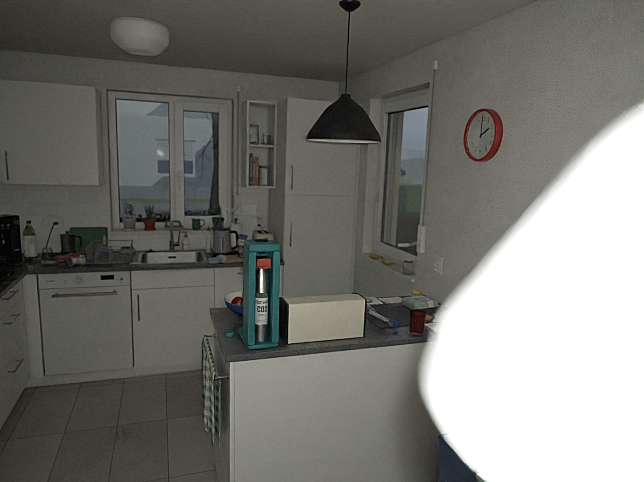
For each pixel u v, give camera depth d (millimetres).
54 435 2823
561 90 1903
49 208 3668
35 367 3309
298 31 2639
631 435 155
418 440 2320
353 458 2212
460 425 218
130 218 3945
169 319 3558
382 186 3666
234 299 2361
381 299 2793
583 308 190
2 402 2732
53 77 3531
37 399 3226
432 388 257
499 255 275
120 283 3399
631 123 236
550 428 174
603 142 248
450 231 2660
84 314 3359
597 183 225
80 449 2700
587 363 177
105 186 3771
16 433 2825
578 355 181
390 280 3373
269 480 2085
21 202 3598
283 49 3081
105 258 3602
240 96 4000
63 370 3379
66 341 3352
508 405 193
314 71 3793
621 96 1655
